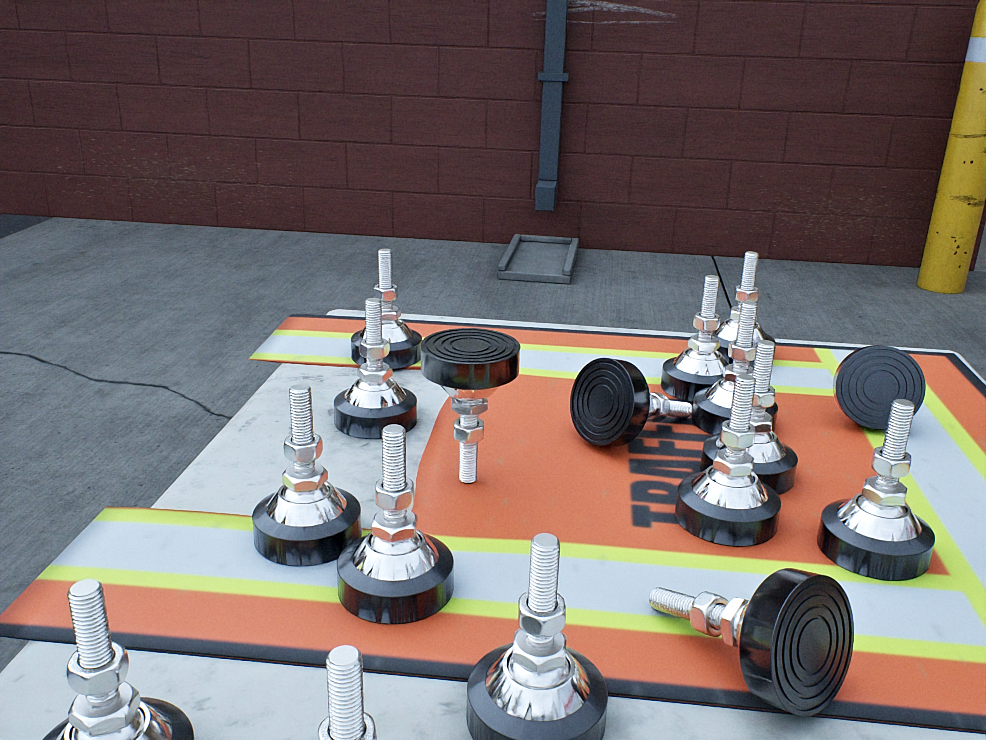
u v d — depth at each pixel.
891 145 3.704
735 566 0.509
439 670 0.425
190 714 0.399
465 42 3.761
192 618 0.455
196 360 2.715
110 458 2.147
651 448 0.638
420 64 3.816
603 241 3.999
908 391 0.659
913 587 0.496
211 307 3.159
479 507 0.560
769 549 0.526
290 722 0.396
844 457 0.634
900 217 3.805
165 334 2.907
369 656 0.433
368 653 0.435
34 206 4.275
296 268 3.620
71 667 0.334
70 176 4.197
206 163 4.093
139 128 4.071
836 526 0.516
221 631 0.447
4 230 4.033
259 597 0.472
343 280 3.490
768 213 3.866
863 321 3.208
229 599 0.470
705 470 0.549
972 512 0.570
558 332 0.851
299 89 3.918
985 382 0.777
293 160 4.038
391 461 0.448
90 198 4.225
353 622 0.455
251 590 0.477
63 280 3.394
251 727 0.393
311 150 4.011
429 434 0.655
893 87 3.623
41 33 3.968
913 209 3.786
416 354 0.768
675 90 3.728
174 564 0.497
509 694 0.378
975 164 3.352
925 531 0.512
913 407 0.489
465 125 3.887
